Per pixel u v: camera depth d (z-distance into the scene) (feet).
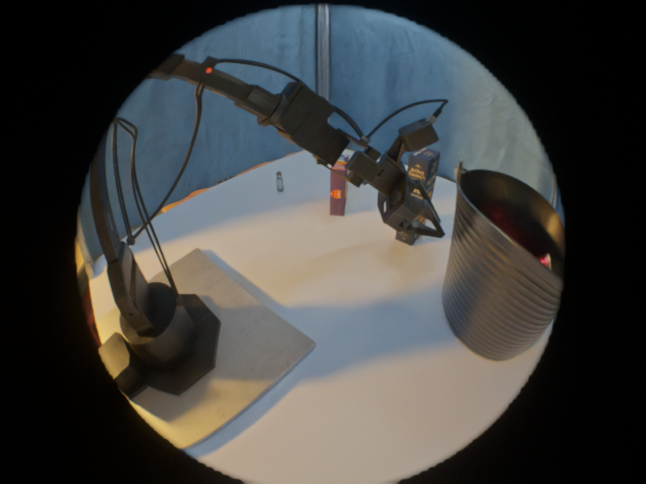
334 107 0.923
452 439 0.681
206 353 1.053
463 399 0.868
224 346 1.127
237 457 0.675
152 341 0.820
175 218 2.190
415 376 1.028
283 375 1.041
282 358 1.095
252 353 1.108
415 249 1.792
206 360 1.022
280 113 0.784
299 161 3.288
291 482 0.580
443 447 0.655
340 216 2.145
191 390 0.901
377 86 2.902
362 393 0.983
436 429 0.769
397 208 0.922
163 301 0.998
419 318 1.307
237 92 0.655
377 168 0.978
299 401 0.956
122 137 1.490
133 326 0.784
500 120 1.974
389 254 1.750
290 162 3.264
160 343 0.857
